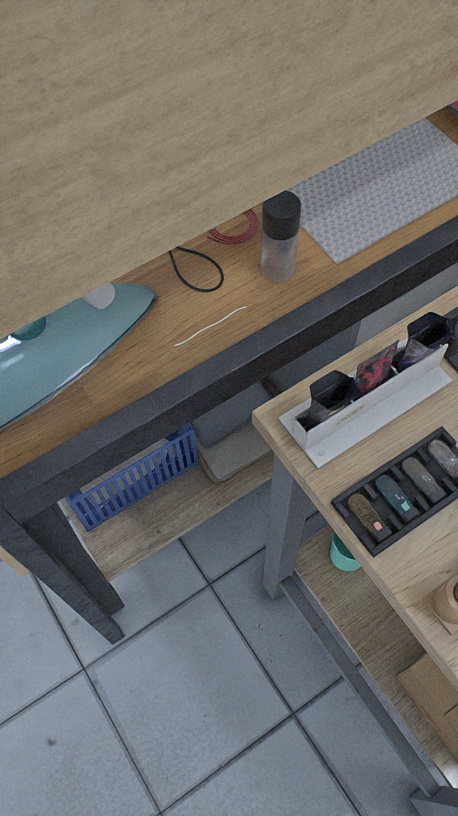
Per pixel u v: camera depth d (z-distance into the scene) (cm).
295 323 79.7
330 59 52.8
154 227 55.8
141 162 49.7
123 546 129.3
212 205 57.9
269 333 79.1
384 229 88.4
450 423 73.4
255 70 49.3
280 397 75.2
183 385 76.2
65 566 106.5
